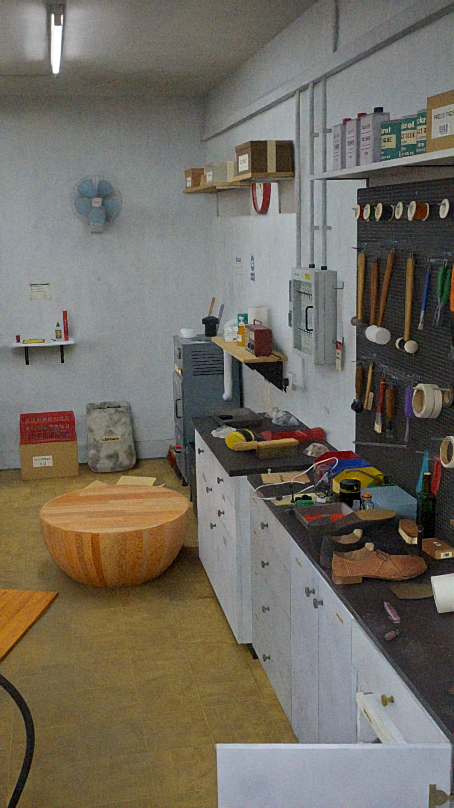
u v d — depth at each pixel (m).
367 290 3.225
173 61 4.960
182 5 3.680
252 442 3.606
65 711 3.315
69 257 6.400
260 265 4.985
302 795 1.719
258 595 3.356
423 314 2.693
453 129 2.094
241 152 4.278
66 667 3.642
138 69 5.190
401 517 2.794
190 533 5.171
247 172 4.183
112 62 4.942
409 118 2.473
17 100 6.116
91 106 6.219
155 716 3.266
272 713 3.266
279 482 3.283
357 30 3.237
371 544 2.396
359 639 2.191
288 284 4.416
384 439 3.151
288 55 4.153
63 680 3.541
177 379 5.727
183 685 3.479
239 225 5.468
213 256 6.416
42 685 3.507
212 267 6.485
